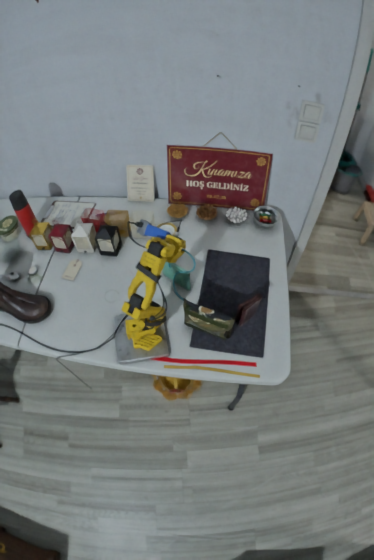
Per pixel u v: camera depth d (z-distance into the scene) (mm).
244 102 897
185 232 1177
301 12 571
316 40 645
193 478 1307
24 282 1054
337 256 2057
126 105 945
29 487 1213
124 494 1248
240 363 895
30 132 1040
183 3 603
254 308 915
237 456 1368
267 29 651
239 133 1007
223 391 1562
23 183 1291
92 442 1396
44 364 1625
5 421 1413
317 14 561
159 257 695
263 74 794
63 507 1174
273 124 952
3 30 608
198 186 1191
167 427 1456
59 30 664
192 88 873
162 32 698
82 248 1112
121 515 1180
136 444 1402
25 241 1168
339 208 2341
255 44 705
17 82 827
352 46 623
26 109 941
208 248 1134
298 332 1743
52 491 1219
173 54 767
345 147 2313
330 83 767
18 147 1104
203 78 837
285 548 1053
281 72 775
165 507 1217
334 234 2175
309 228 1347
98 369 1623
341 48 643
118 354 893
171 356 909
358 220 2272
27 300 947
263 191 1170
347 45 627
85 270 1082
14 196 992
